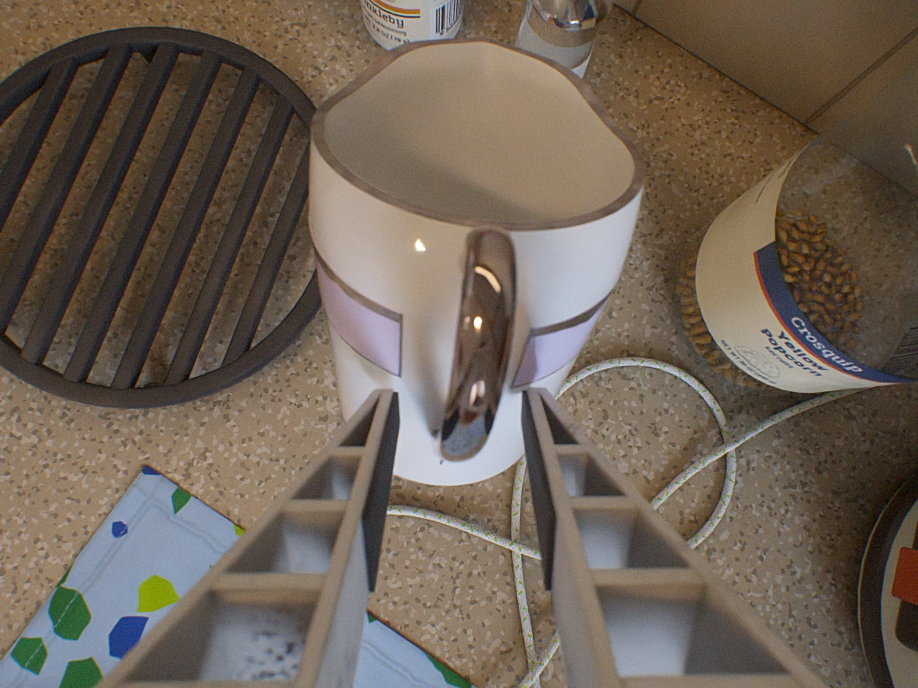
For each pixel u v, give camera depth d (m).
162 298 0.256
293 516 0.083
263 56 0.297
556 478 0.090
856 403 0.289
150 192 0.263
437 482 0.155
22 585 0.252
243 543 0.076
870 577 0.255
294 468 0.267
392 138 0.143
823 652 0.270
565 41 0.229
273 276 0.262
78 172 0.268
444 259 0.101
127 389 0.249
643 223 0.296
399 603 0.261
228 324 0.275
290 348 0.275
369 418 0.112
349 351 0.129
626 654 0.074
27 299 0.271
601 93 0.306
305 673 0.058
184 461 0.264
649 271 0.293
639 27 0.314
